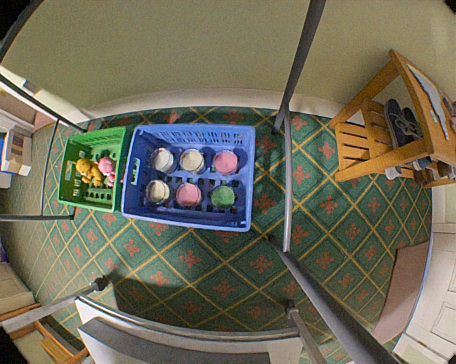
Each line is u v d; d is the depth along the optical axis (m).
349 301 0.542
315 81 0.460
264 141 0.641
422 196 0.608
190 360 0.279
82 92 0.440
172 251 0.582
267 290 0.561
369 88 0.358
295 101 0.588
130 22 0.224
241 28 0.294
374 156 0.387
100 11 0.151
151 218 0.433
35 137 0.673
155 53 0.357
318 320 0.533
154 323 0.366
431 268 0.488
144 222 0.597
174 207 0.606
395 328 0.474
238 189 0.603
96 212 0.599
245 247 0.586
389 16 0.128
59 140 0.657
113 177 0.556
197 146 0.626
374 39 0.219
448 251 0.382
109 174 0.515
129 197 0.469
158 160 0.563
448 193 0.460
